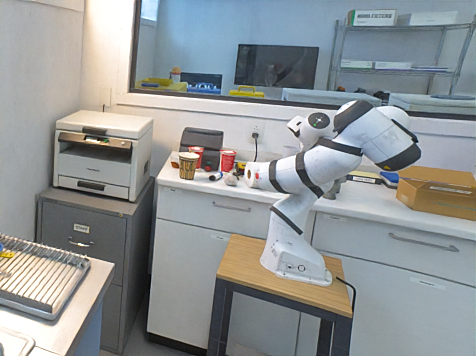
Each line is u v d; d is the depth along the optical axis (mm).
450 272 1588
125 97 2498
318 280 1460
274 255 1517
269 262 1535
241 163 2093
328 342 1661
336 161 1239
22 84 1892
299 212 1474
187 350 2092
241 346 1792
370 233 1655
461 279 1583
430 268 1605
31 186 2100
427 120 1953
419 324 1646
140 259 2285
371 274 1674
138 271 2262
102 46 2525
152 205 2507
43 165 2214
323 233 1719
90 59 2566
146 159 2274
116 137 2069
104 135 2056
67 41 2349
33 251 1175
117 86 2509
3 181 1821
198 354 2072
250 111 2240
